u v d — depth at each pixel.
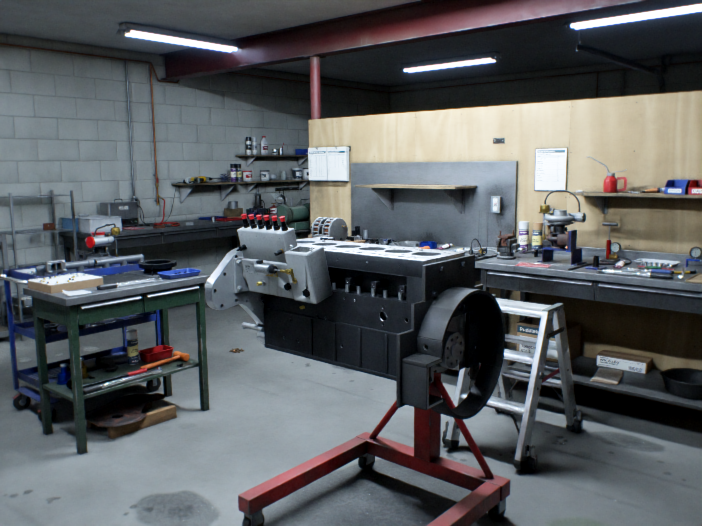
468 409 2.291
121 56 6.702
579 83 8.171
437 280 2.182
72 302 3.319
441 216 4.930
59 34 5.916
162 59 7.063
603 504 2.903
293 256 2.295
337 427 3.786
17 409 4.121
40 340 3.645
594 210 4.194
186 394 4.361
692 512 2.829
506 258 4.136
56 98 6.240
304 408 4.088
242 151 8.007
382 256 2.254
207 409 4.074
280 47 5.922
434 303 2.163
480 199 4.697
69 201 6.425
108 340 5.745
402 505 2.911
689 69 7.351
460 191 4.769
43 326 3.651
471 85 9.154
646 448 3.466
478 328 2.423
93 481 3.164
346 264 2.364
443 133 4.859
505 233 4.600
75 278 3.627
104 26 5.600
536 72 8.517
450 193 4.669
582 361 4.164
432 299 2.170
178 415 3.994
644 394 3.561
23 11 5.036
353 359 2.390
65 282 3.503
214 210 7.765
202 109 7.509
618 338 4.191
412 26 4.979
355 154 5.436
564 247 3.955
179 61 6.920
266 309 2.674
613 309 4.190
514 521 2.772
